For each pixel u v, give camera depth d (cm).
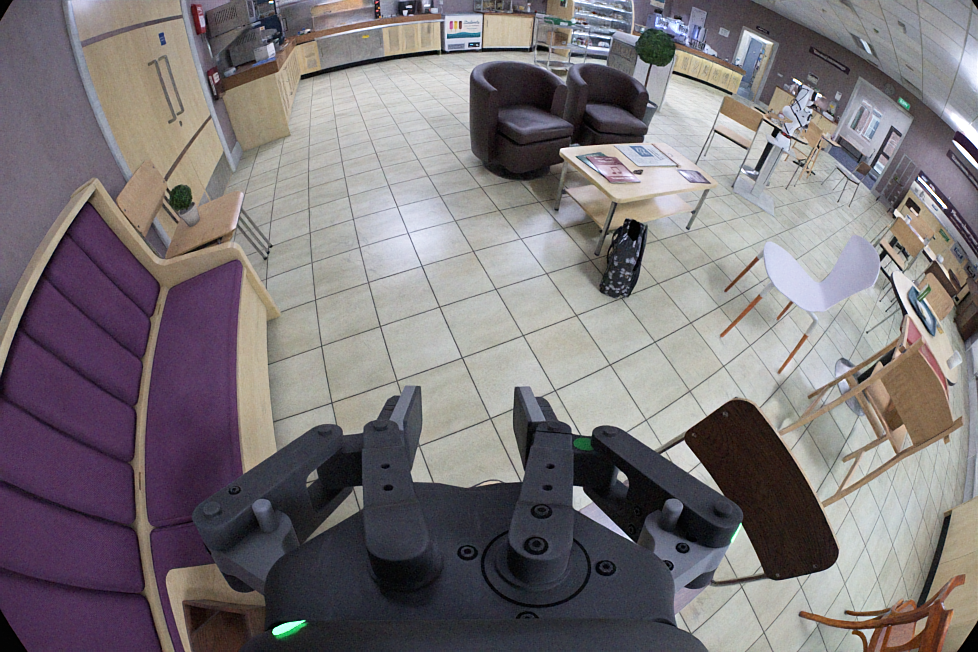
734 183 267.8
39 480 20.9
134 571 37.5
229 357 89.9
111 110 70.6
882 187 414.1
